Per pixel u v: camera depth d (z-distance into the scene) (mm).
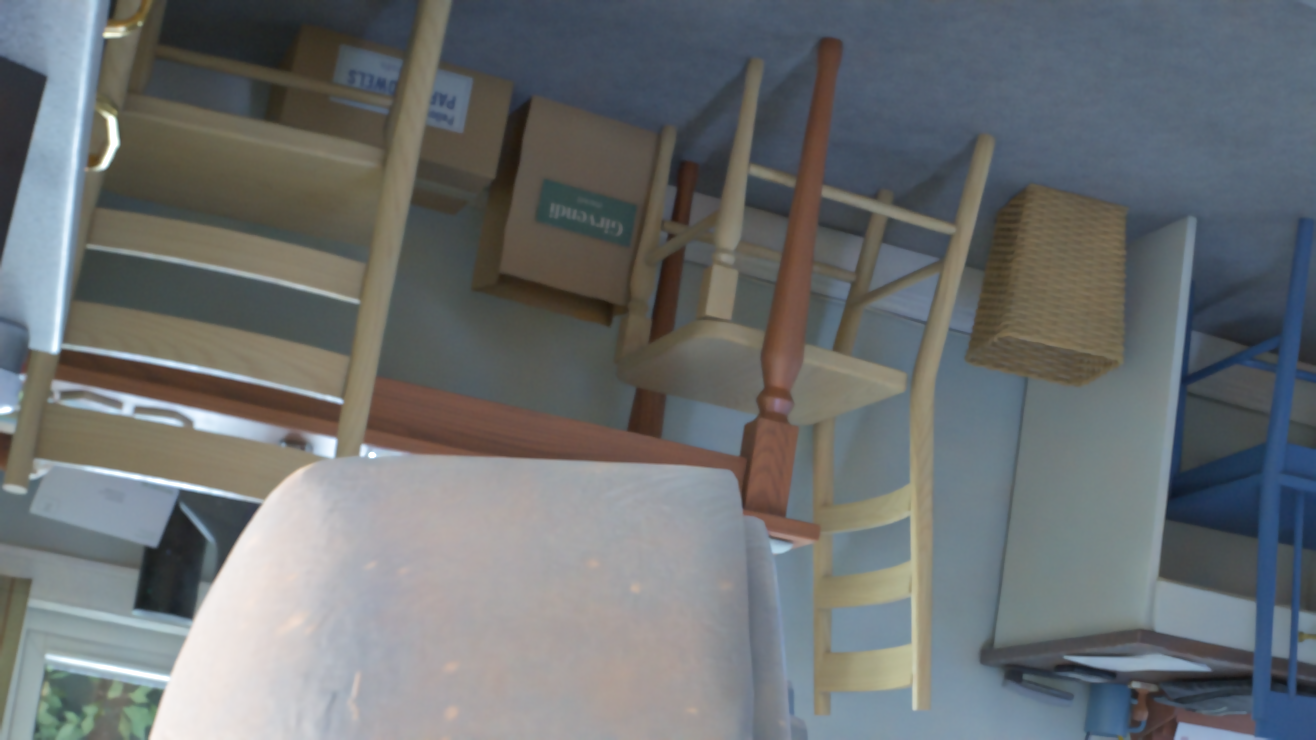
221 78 3339
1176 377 3434
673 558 64
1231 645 3411
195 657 67
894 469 3833
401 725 59
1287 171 3213
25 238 1157
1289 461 3389
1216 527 3781
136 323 2197
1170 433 3419
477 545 64
